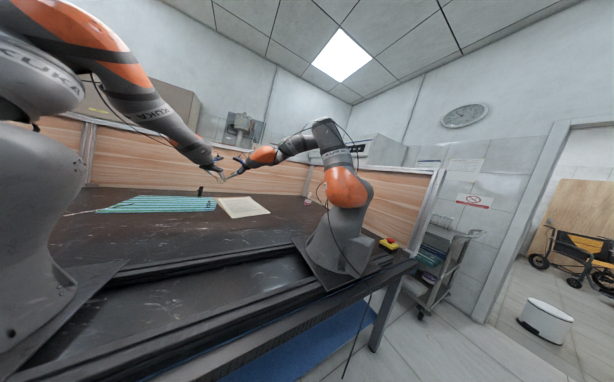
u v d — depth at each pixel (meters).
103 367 0.191
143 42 1.359
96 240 0.460
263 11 1.306
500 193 1.057
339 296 0.398
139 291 0.323
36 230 0.205
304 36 1.486
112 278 0.316
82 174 0.232
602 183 2.052
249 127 1.832
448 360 0.765
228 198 1.158
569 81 0.912
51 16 0.246
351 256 0.455
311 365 0.540
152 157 1.055
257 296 0.327
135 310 0.285
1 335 0.186
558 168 2.418
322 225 0.523
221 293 0.350
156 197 0.920
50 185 0.196
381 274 0.522
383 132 2.045
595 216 2.049
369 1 1.108
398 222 0.801
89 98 1.096
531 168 0.967
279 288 0.358
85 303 0.284
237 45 1.710
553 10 0.993
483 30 1.178
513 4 0.995
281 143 0.682
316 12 1.244
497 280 0.988
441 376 0.694
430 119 1.557
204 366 0.227
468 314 1.073
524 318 1.070
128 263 0.393
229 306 0.295
